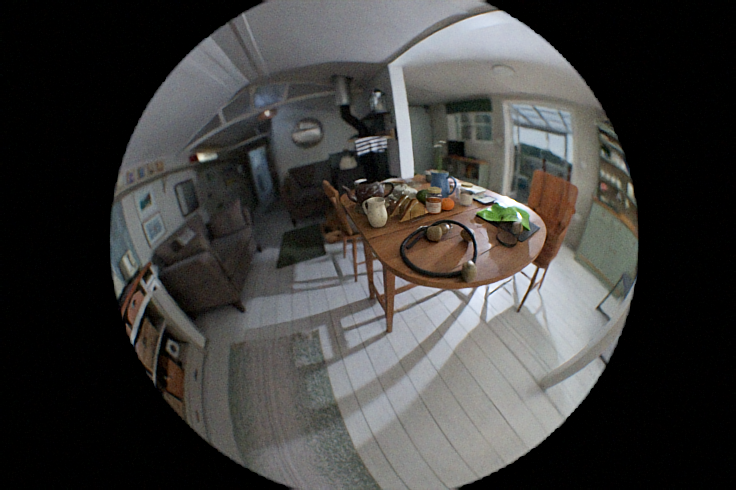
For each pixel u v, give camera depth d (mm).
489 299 1065
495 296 1071
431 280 391
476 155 2664
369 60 889
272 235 2463
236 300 1087
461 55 741
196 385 325
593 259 706
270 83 1127
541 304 841
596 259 653
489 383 544
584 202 890
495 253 433
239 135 2349
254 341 921
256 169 4748
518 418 235
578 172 856
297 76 1121
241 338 922
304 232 2377
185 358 409
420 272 413
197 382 359
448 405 513
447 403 526
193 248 793
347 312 1178
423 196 747
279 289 1423
